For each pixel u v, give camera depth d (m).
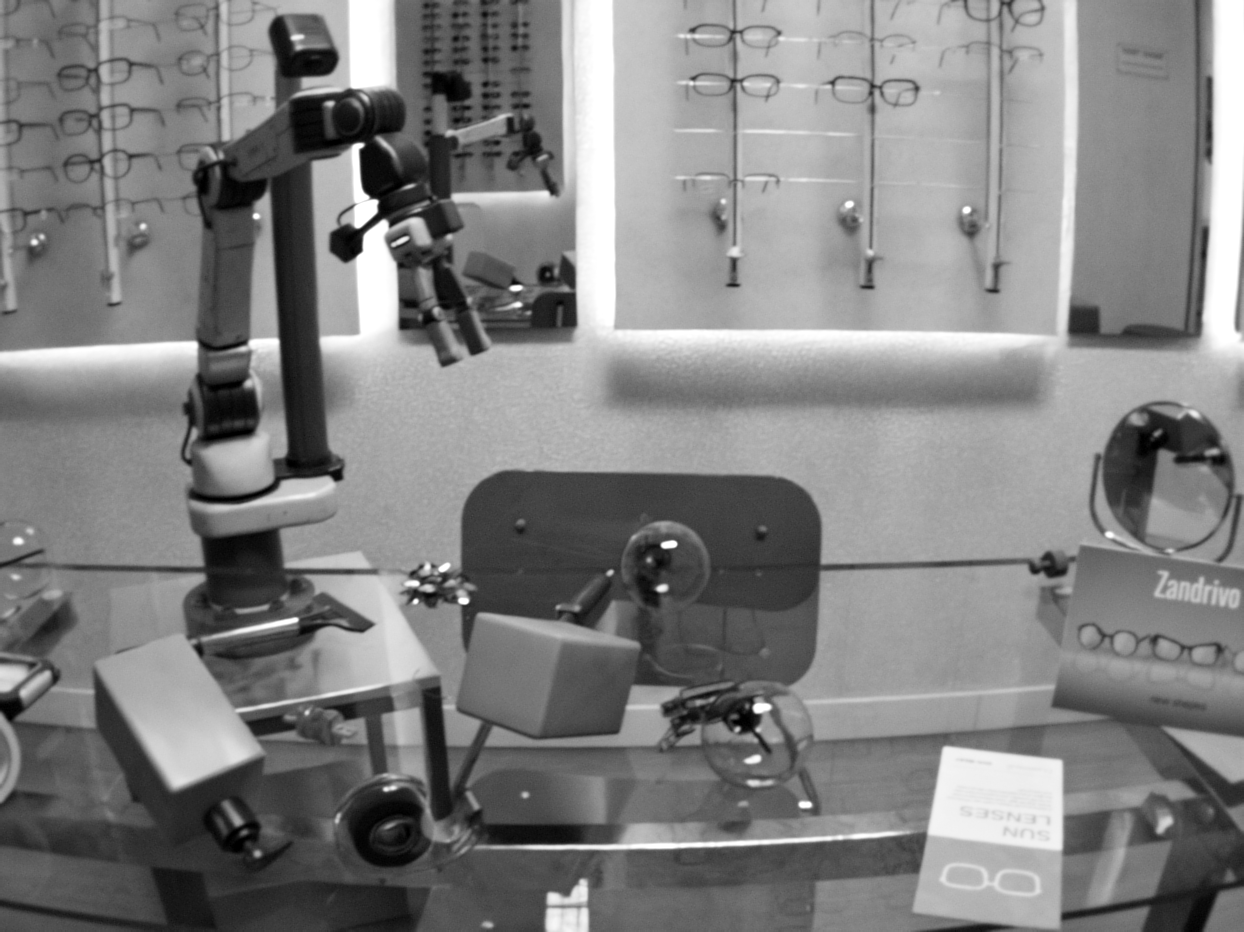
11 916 1.546
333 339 1.915
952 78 1.678
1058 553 1.109
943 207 1.749
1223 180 1.802
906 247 1.771
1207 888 0.612
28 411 1.955
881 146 1.718
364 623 1.023
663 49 1.673
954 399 1.946
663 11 1.652
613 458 1.984
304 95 0.828
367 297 1.892
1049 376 1.931
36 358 1.922
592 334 1.913
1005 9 1.637
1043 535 2.031
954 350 1.917
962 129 1.706
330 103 0.824
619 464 1.987
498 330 1.911
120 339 1.821
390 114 0.818
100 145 1.576
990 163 1.602
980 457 1.981
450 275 0.863
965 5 1.490
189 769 0.665
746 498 1.219
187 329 1.817
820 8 1.647
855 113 1.702
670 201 1.752
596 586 1.086
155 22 1.645
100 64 1.509
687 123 1.711
